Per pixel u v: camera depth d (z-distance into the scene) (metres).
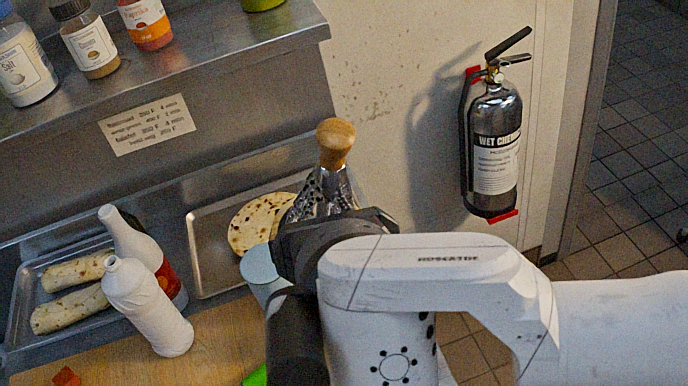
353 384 0.278
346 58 1.113
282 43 0.762
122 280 0.784
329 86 1.150
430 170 1.421
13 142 0.735
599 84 1.372
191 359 0.928
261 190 1.207
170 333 0.890
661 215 1.995
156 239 1.176
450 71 1.214
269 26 0.788
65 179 1.104
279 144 1.166
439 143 1.362
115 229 0.849
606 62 1.323
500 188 1.293
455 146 1.386
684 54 2.715
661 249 1.883
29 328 1.058
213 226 1.166
